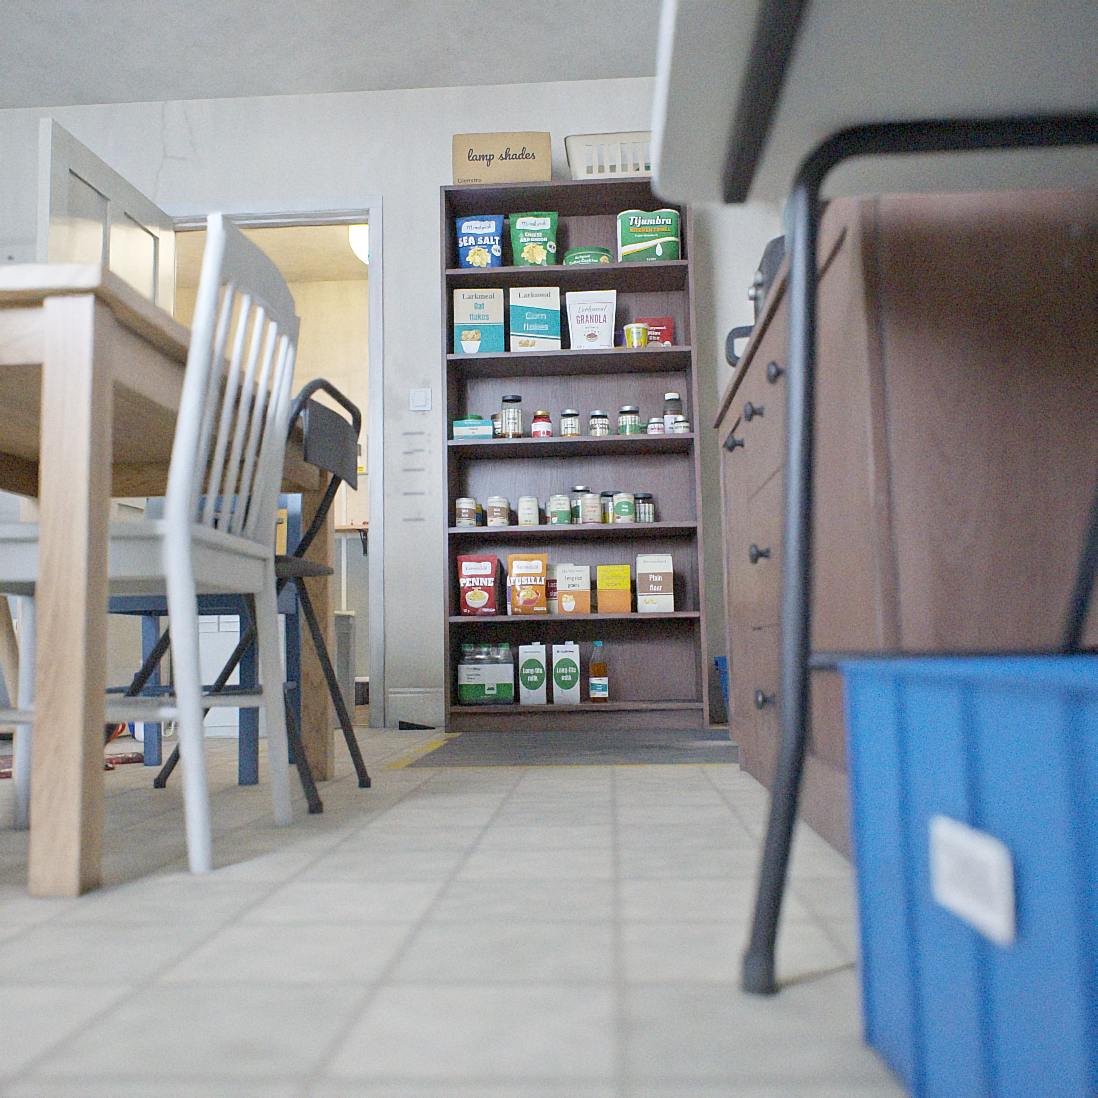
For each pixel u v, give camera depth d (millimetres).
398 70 4092
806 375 845
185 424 1416
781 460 1590
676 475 3975
